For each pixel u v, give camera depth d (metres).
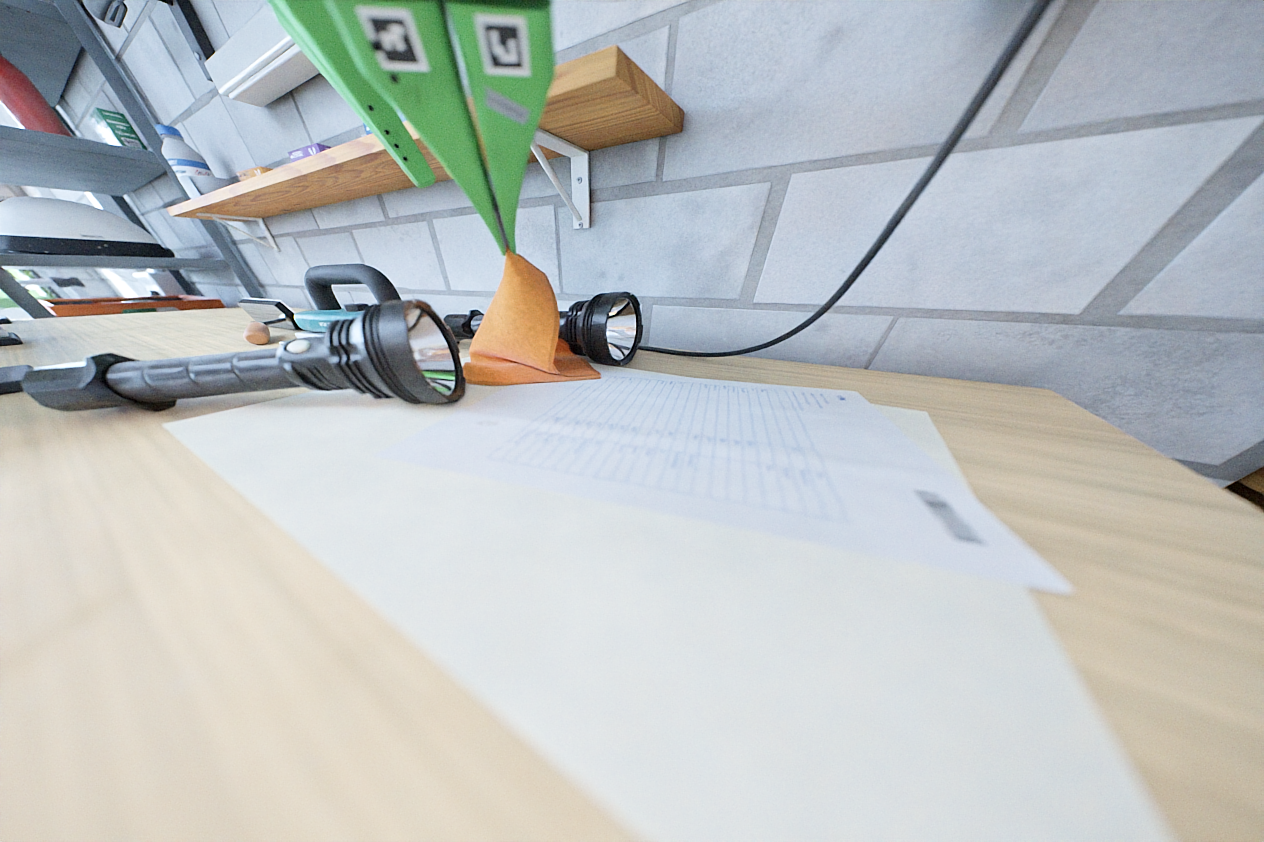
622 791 0.062
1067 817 0.059
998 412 0.231
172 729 0.071
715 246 0.360
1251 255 0.213
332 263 0.763
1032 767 0.065
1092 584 0.103
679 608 0.096
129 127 0.792
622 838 0.057
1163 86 0.197
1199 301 0.231
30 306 0.755
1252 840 0.057
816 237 0.314
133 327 0.609
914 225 0.278
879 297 0.315
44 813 0.060
